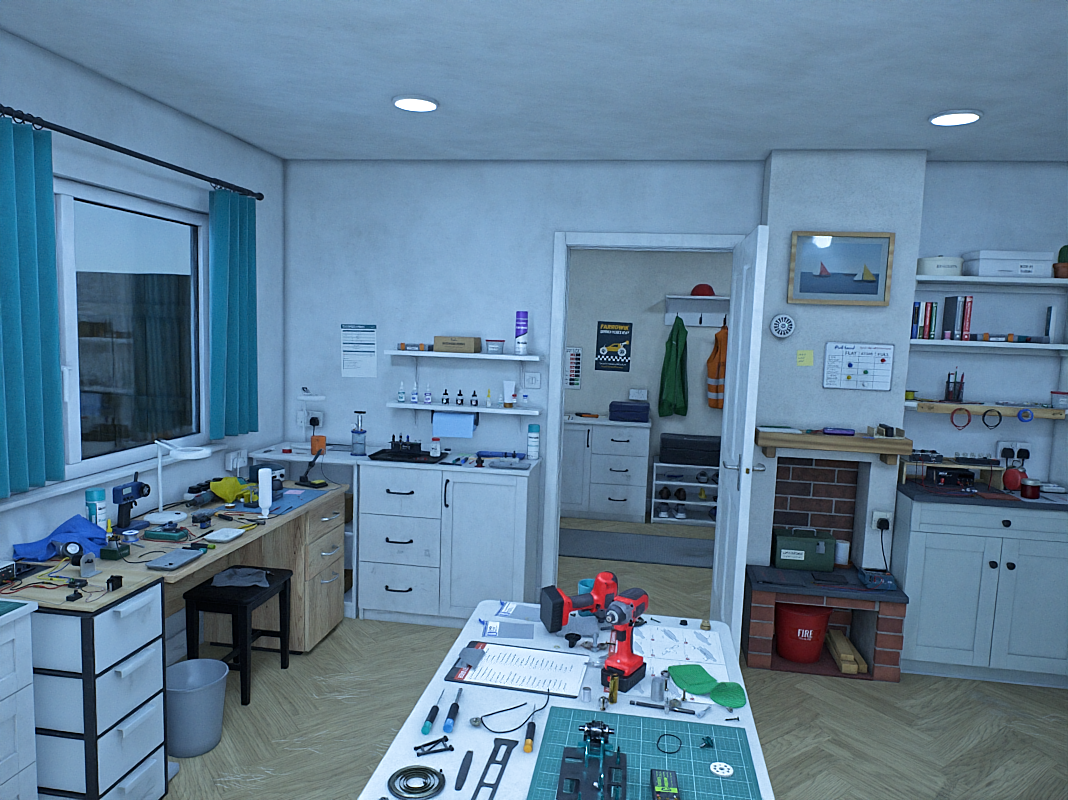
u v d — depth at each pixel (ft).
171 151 10.486
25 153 7.476
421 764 4.677
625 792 4.271
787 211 11.665
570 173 12.889
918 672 11.594
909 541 11.221
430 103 9.632
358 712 9.876
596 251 20.698
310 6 6.853
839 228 11.572
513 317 13.300
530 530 12.735
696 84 8.640
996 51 7.332
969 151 11.261
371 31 7.397
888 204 11.428
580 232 12.924
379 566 12.690
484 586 12.461
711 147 11.587
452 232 13.315
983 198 11.924
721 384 20.078
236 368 11.471
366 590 12.773
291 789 8.221
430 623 12.764
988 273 11.356
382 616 12.889
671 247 12.768
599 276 20.755
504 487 12.233
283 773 8.503
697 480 20.217
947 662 11.312
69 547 8.202
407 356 13.679
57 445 8.121
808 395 11.898
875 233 11.410
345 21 7.171
